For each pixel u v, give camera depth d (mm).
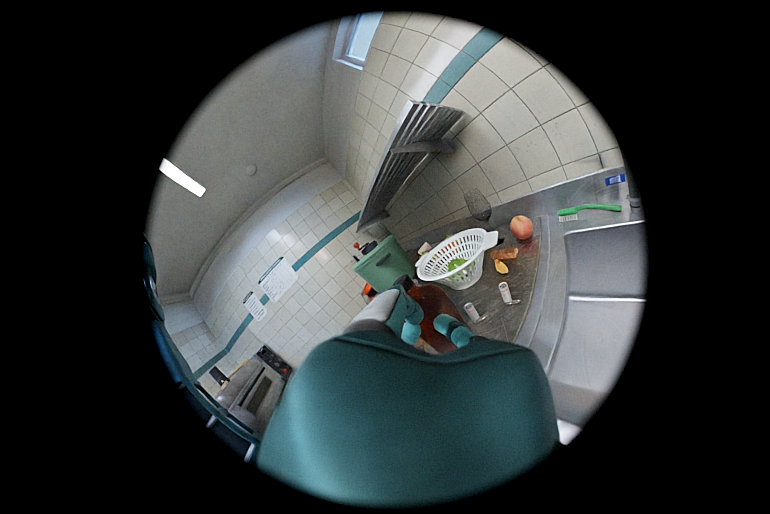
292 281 1060
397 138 270
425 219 913
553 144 132
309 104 461
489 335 209
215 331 548
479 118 249
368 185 1090
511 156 279
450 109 215
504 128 220
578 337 132
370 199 642
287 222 1057
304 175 1115
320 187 1191
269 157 646
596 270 122
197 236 376
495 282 308
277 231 1015
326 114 620
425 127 273
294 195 1080
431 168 576
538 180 257
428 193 721
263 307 907
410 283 201
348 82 314
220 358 431
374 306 53
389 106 393
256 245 913
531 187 296
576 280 201
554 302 143
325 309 1170
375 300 65
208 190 305
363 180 1081
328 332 1158
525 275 241
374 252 608
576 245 173
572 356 115
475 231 398
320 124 732
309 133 749
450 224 746
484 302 287
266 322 903
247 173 555
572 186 153
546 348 105
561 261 173
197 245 406
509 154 279
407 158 440
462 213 650
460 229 714
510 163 301
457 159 447
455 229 744
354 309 1280
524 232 297
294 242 1087
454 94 218
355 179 1159
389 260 640
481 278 363
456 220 706
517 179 322
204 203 324
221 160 269
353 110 501
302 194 1115
